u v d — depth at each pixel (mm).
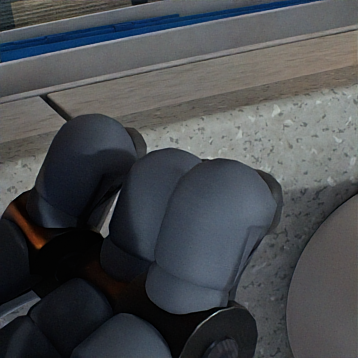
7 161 268
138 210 94
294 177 300
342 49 481
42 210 103
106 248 98
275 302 310
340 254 272
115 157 101
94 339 82
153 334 81
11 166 267
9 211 109
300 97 294
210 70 480
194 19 1079
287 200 301
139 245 94
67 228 103
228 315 82
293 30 829
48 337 93
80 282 97
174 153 95
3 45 1027
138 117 301
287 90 305
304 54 484
